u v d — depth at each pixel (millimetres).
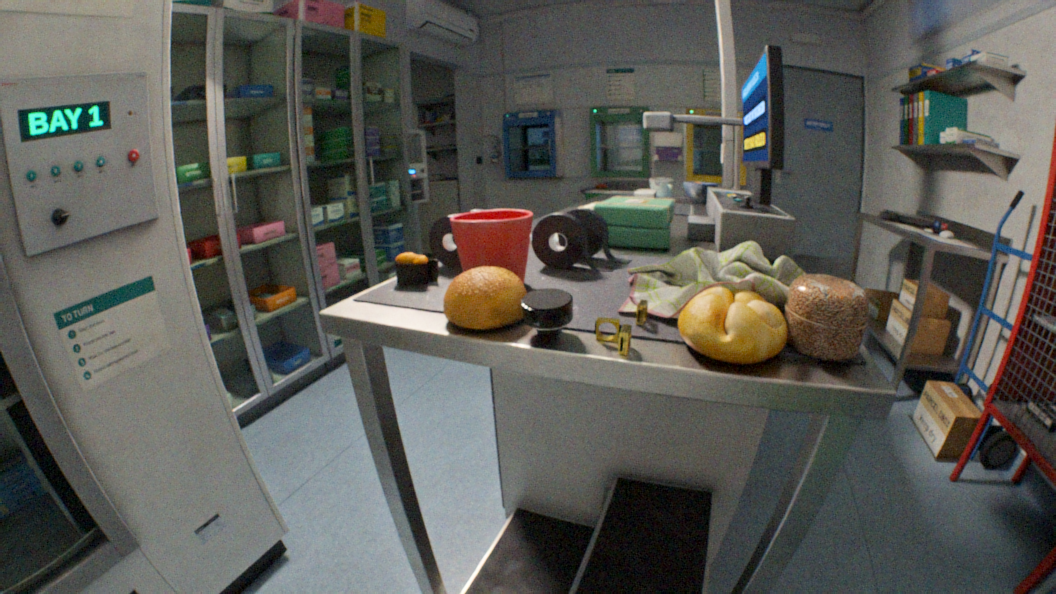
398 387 2042
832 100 2700
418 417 1791
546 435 942
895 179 2221
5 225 322
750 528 1070
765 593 390
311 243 1920
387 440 564
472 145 4019
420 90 4293
